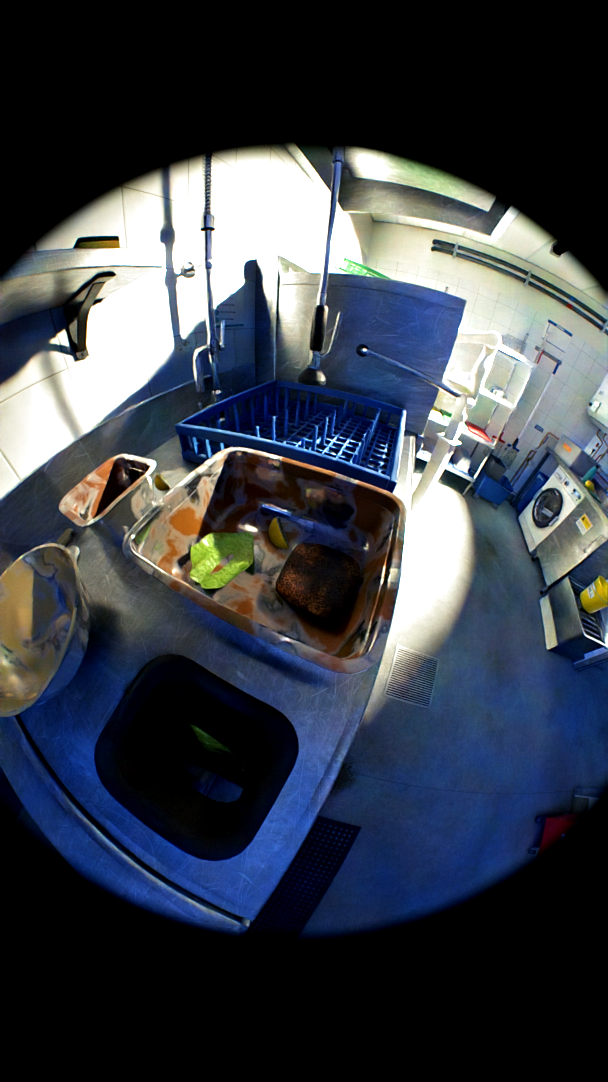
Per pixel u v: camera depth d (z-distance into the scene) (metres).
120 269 0.127
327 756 0.189
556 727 0.643
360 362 0.640
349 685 0.245
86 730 0.159
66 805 0.082
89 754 0.140
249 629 0.188
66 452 0.317
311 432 0.617
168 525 0.295
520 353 0.965
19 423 0.202
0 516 0.213
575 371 0.834
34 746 0.117
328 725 0.213
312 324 0.367
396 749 0.767
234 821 0.131
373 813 0.561
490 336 0.643
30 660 0.177
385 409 0.655
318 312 0.339
